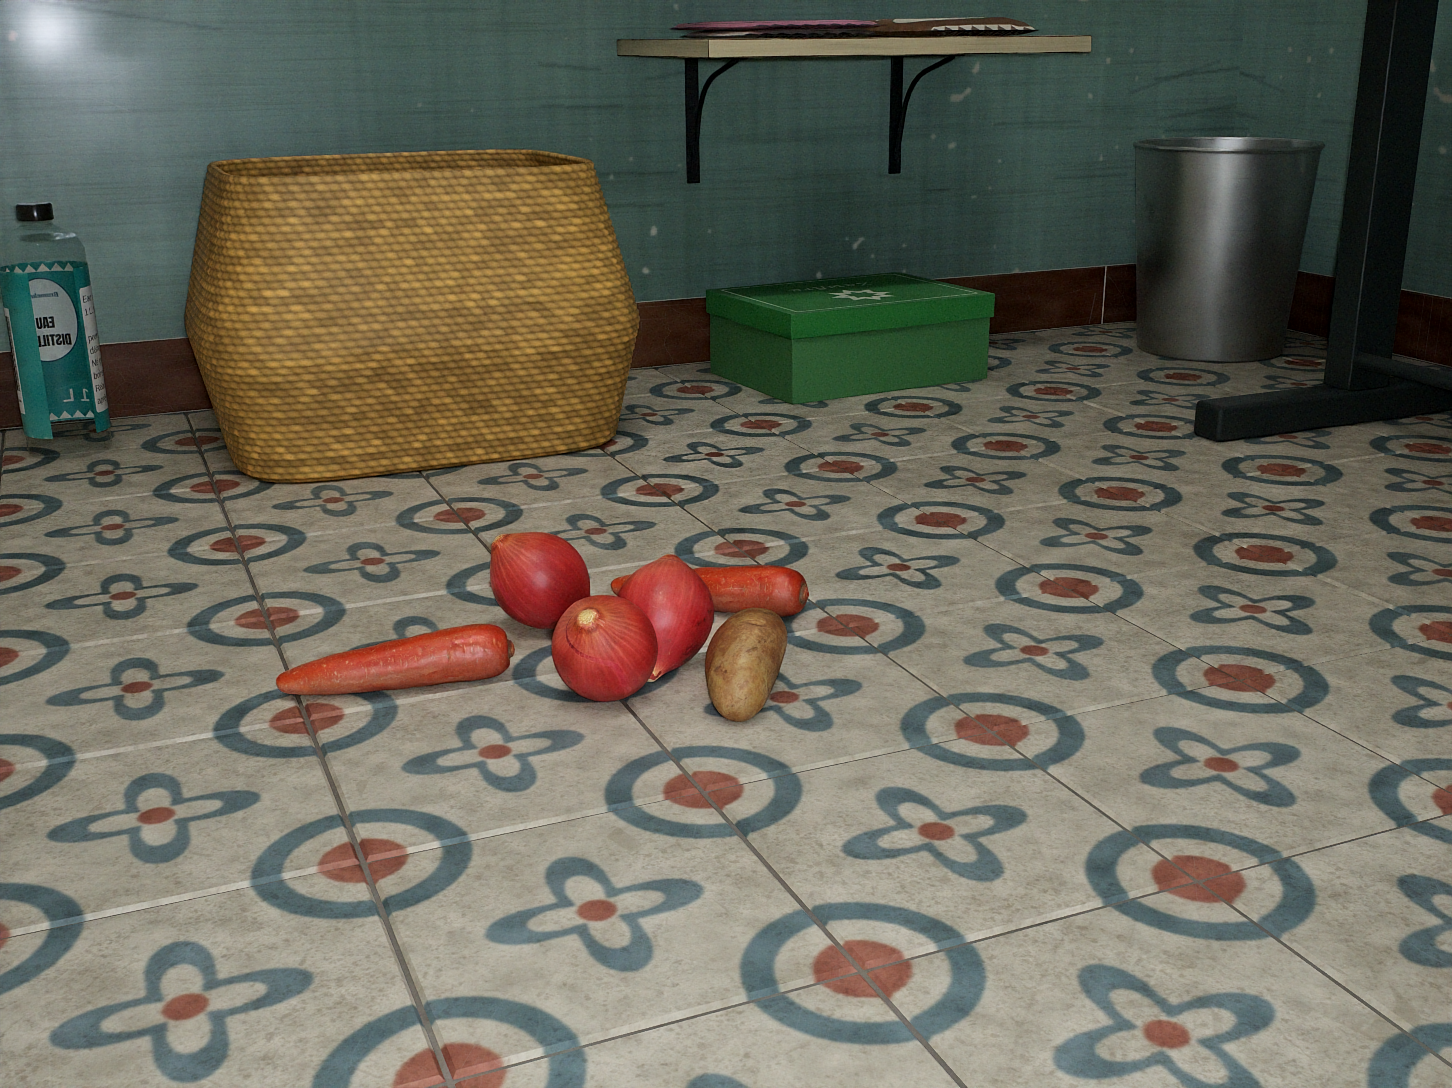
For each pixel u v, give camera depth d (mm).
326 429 1510
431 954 743
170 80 1720
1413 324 2054
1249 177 1955
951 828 857
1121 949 742
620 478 1541
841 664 1081
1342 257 1687
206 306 1494
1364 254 1658
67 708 1021
